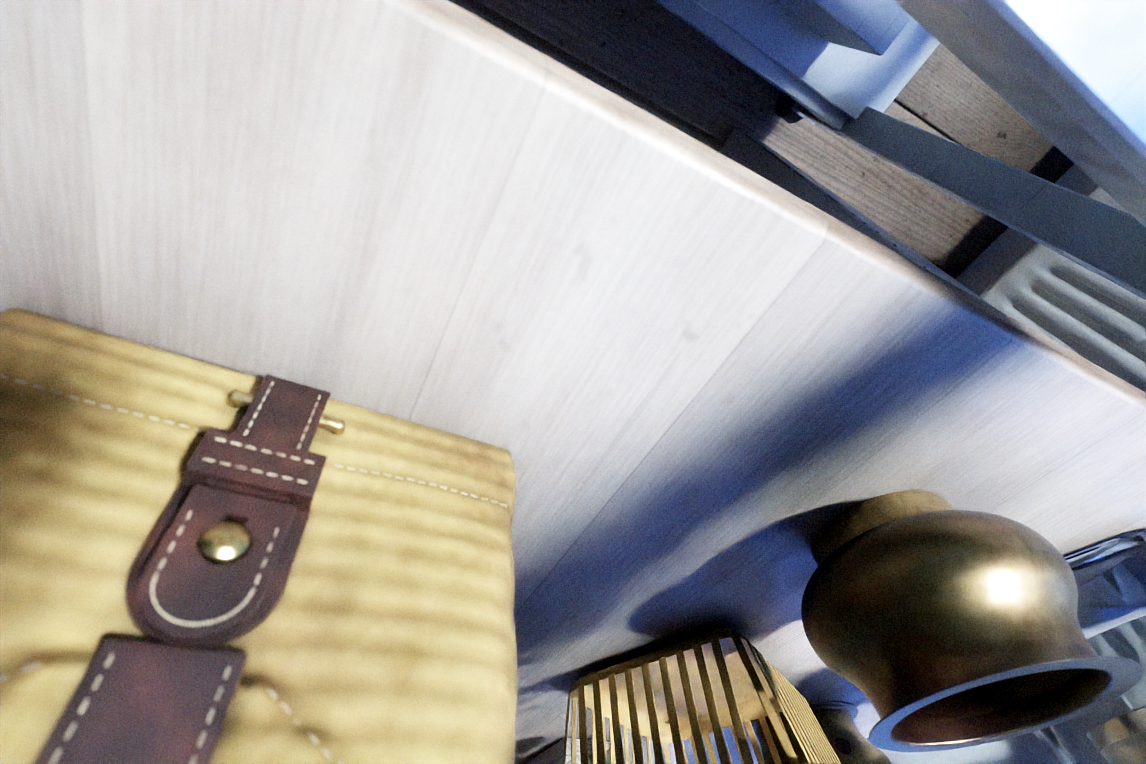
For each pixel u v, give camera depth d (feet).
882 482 0.713
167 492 0.390
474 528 0.490
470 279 0.466
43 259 0.423
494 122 0.385
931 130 2.819
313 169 0.396
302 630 0.364
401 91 0.367
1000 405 0.631
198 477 0.388
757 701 1.195
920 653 0.588
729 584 0.862
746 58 1.932
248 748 0.297
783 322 0.524
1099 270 1.218
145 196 0.399
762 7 1.800
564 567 0.787
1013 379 0.604
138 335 0.475
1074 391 0.625
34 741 0.264
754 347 0.542
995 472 0.719
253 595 0.349
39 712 0.270
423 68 0.359
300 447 0.449
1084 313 2.497
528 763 1.383
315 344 0.497
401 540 0.444
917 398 0.611
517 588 0.816
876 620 0.618
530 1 2.315
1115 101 0.418
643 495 0.689
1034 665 0.515
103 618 0.321
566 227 0.442
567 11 2.349
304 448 0.450
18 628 0.295
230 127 0.373
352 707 0.340
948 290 0.528
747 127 2.731
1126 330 2.331
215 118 0.369
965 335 0.555
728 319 0.516
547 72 0.374
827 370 0.571
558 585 0.820
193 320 0.470
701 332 0.524
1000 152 2.927
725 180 0.430
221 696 0.314
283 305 0.467
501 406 0.567
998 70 0.497
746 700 1.195
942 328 0.546
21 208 0.397
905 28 1.875
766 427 0.623
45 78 0.346
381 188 0.409
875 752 1.203
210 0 0.327
